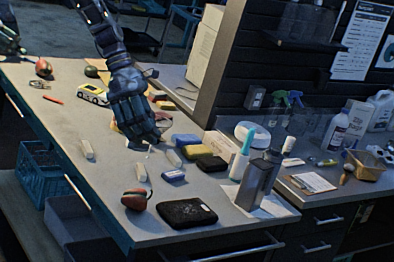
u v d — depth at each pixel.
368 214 3.102
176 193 2.105
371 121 3.243
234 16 2.530
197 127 2.708
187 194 2.120
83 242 2.515
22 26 6.149
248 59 2.645
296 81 2.906
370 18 2.973
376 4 2.945
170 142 2.479
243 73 2.671
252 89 2.718
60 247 2.686
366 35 3.023
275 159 2.204
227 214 2.071
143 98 1.909
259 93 2.725
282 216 2.167
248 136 2.248
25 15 6.531
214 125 2.715
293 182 2.393
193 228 1.928
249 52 2.627
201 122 2.731
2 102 2.897
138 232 1.820
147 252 1.882
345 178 2.500
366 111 3.023
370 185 2.607
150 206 1.976
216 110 2.692
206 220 1.954
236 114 2.781
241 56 2.612
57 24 6.556
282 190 2.376
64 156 2.158
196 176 2.266
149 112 1.916
